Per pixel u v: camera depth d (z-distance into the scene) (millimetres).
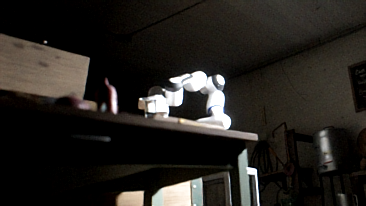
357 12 3696
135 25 3387
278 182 4080
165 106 2219
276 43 4063
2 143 889
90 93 4313
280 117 4217
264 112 4318
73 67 1699
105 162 1058
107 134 1079
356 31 3860
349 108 3826
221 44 3912
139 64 4106
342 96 3887
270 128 4255
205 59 4195
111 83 4478
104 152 1060
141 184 1669
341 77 3931
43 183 1162
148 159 1164
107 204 1641
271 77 4370
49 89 1627
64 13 3125
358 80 3813
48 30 3325
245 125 4431
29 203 1429
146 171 1703
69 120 995
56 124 983
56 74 1648
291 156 3462
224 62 4336
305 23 3741
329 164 3317
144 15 3258
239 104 4529
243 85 4550
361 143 3188
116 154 1086
